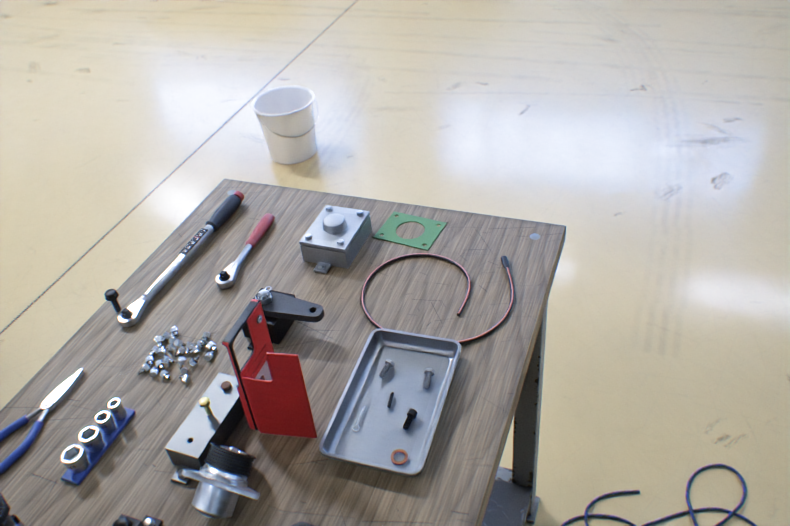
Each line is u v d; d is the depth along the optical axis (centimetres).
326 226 118.5
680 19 389.9
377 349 102.3
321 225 120.9
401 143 316.0
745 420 185.0
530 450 152.7
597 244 247.0
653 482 173.9
